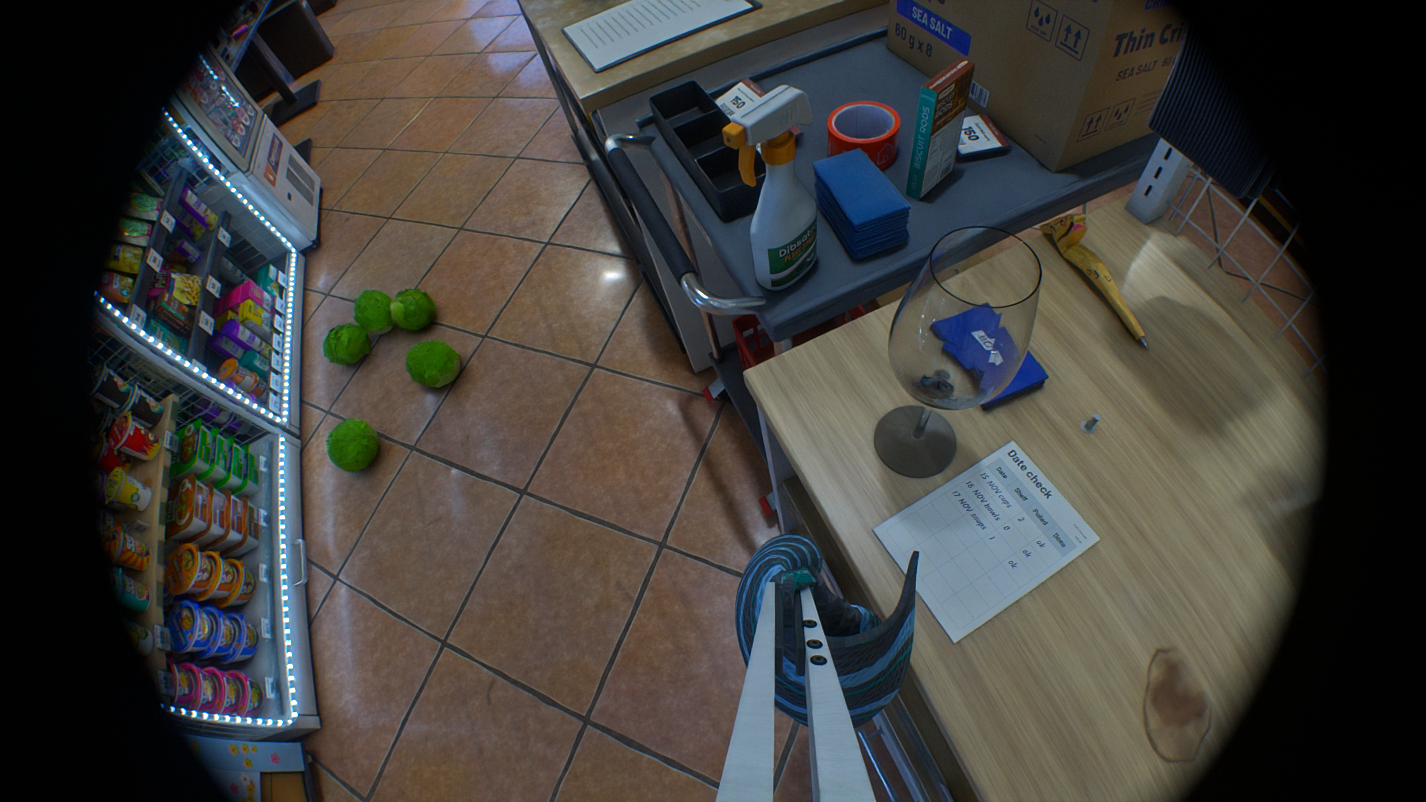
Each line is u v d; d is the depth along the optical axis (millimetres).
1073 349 481
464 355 1816
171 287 1558
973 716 362
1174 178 478
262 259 2197
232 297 1866
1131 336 476
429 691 1302
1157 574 380
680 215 985
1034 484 429
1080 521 408
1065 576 394
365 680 1340
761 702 99
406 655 1357
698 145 788
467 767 1201
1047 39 556
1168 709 334
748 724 92
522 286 1924
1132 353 468
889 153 686
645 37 880
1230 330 459
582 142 2066
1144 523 399
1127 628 367
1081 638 371
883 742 1093
